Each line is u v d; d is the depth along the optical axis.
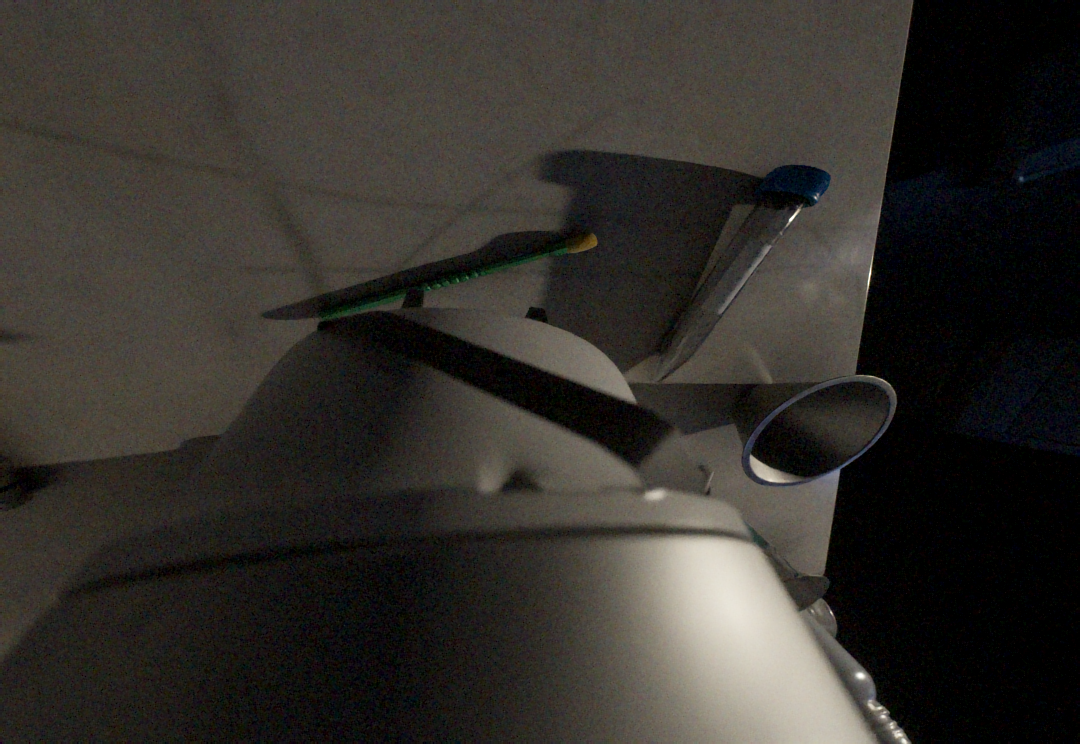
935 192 1.274
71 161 0.095
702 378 0.187
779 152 0.138
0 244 0.099
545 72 0.109
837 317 0.188
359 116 0.104
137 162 0.098
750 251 0.137
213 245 0.111
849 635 1.009
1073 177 1.391
